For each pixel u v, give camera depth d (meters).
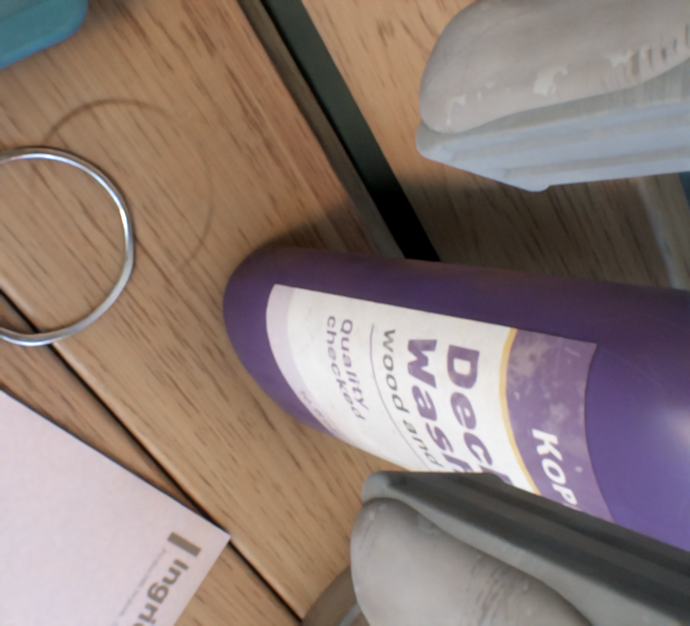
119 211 0.240
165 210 0.249
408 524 0.062
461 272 0.192
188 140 0.251
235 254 0.266
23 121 0.220
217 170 0.258
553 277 0.175
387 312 0.196
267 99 0.266
